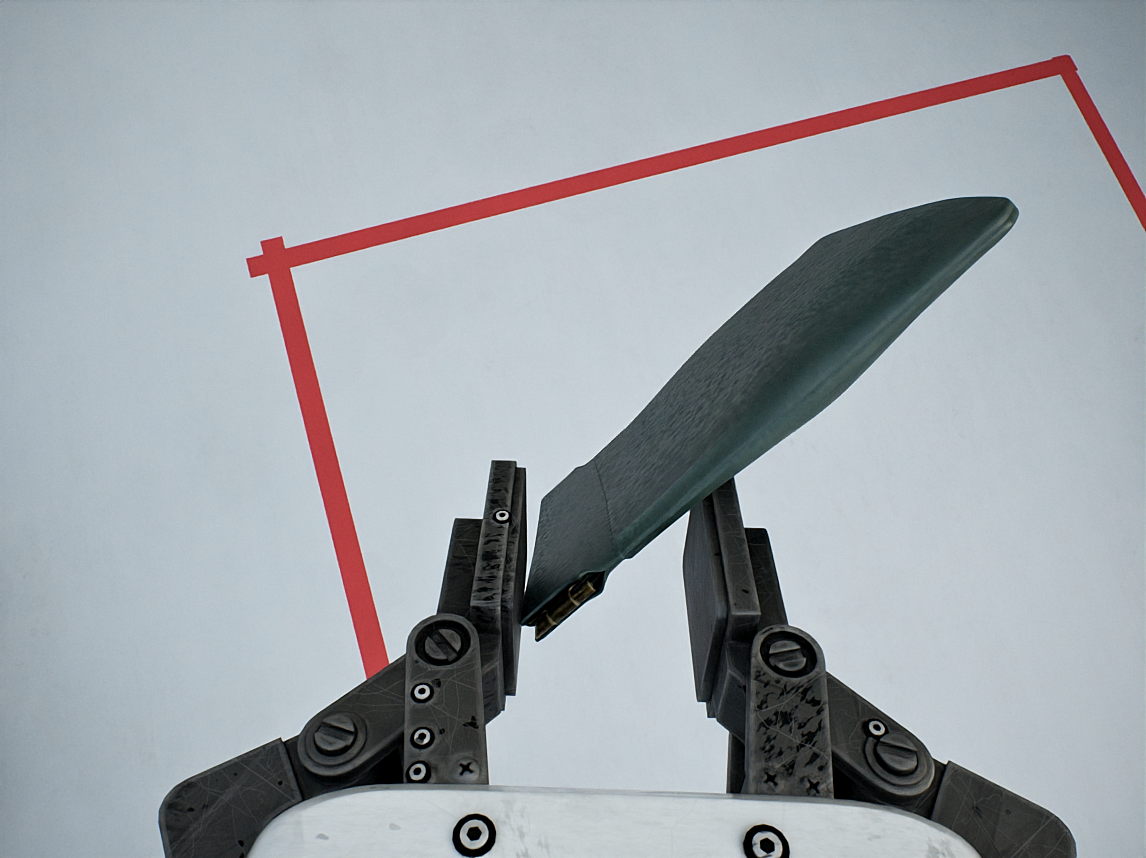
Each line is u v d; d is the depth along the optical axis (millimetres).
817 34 626
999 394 554
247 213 546
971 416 548
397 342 530
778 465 528
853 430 538
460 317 538
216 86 571
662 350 543
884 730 131
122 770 449
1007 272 581
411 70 587
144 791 447
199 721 459
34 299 518
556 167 575
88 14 579
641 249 563
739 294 559
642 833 105
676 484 158
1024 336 568
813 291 183
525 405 525
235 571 483
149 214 541
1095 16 654
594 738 473
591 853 103
